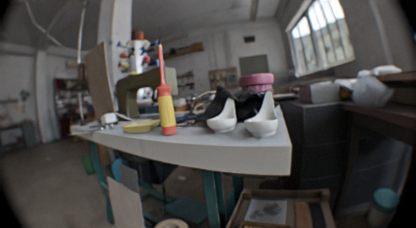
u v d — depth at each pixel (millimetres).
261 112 251
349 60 1554
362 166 309
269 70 4837
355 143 286
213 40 5283
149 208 921
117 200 381
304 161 407
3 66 1617
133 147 291
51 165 1523
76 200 863
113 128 459
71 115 3012
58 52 3645
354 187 319
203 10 4035
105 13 1560
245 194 392
